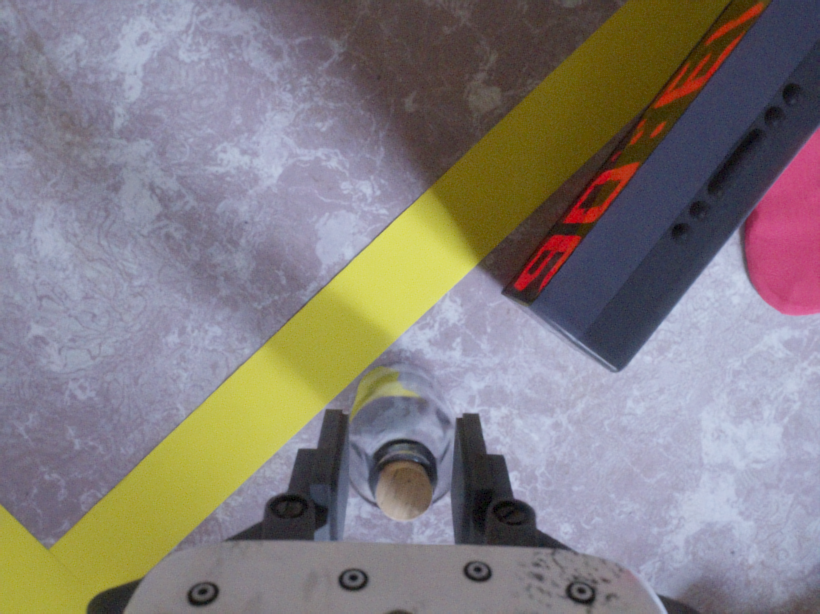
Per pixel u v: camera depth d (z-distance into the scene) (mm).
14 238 278
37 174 276
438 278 283
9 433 285
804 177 281
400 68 275
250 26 272
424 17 273
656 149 220
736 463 294
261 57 273
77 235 278
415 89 276
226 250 280
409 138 278
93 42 271
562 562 134
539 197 281
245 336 284
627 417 291
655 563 298
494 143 279
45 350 282
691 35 276
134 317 282
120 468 288
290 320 283
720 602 300
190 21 271
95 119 274
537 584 128
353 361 286
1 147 274
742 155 220
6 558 290
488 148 279
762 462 294
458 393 288
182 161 276
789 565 299
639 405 291
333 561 132
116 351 283
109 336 283
